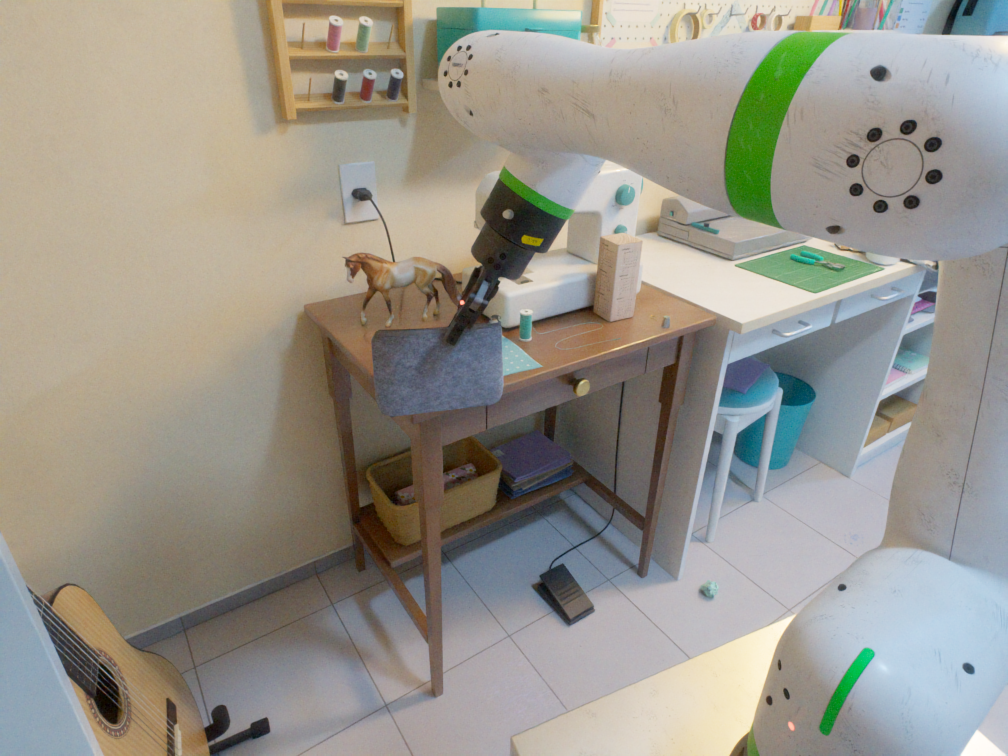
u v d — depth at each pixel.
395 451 1.654
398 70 1.216
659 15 1.529
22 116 0.977
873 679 0.459
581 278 1.280
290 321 1.347
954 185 0.328
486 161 1.455
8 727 0.375
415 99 1.271
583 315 1.308
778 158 0.392
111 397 1.211
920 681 0.460
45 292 1.084
